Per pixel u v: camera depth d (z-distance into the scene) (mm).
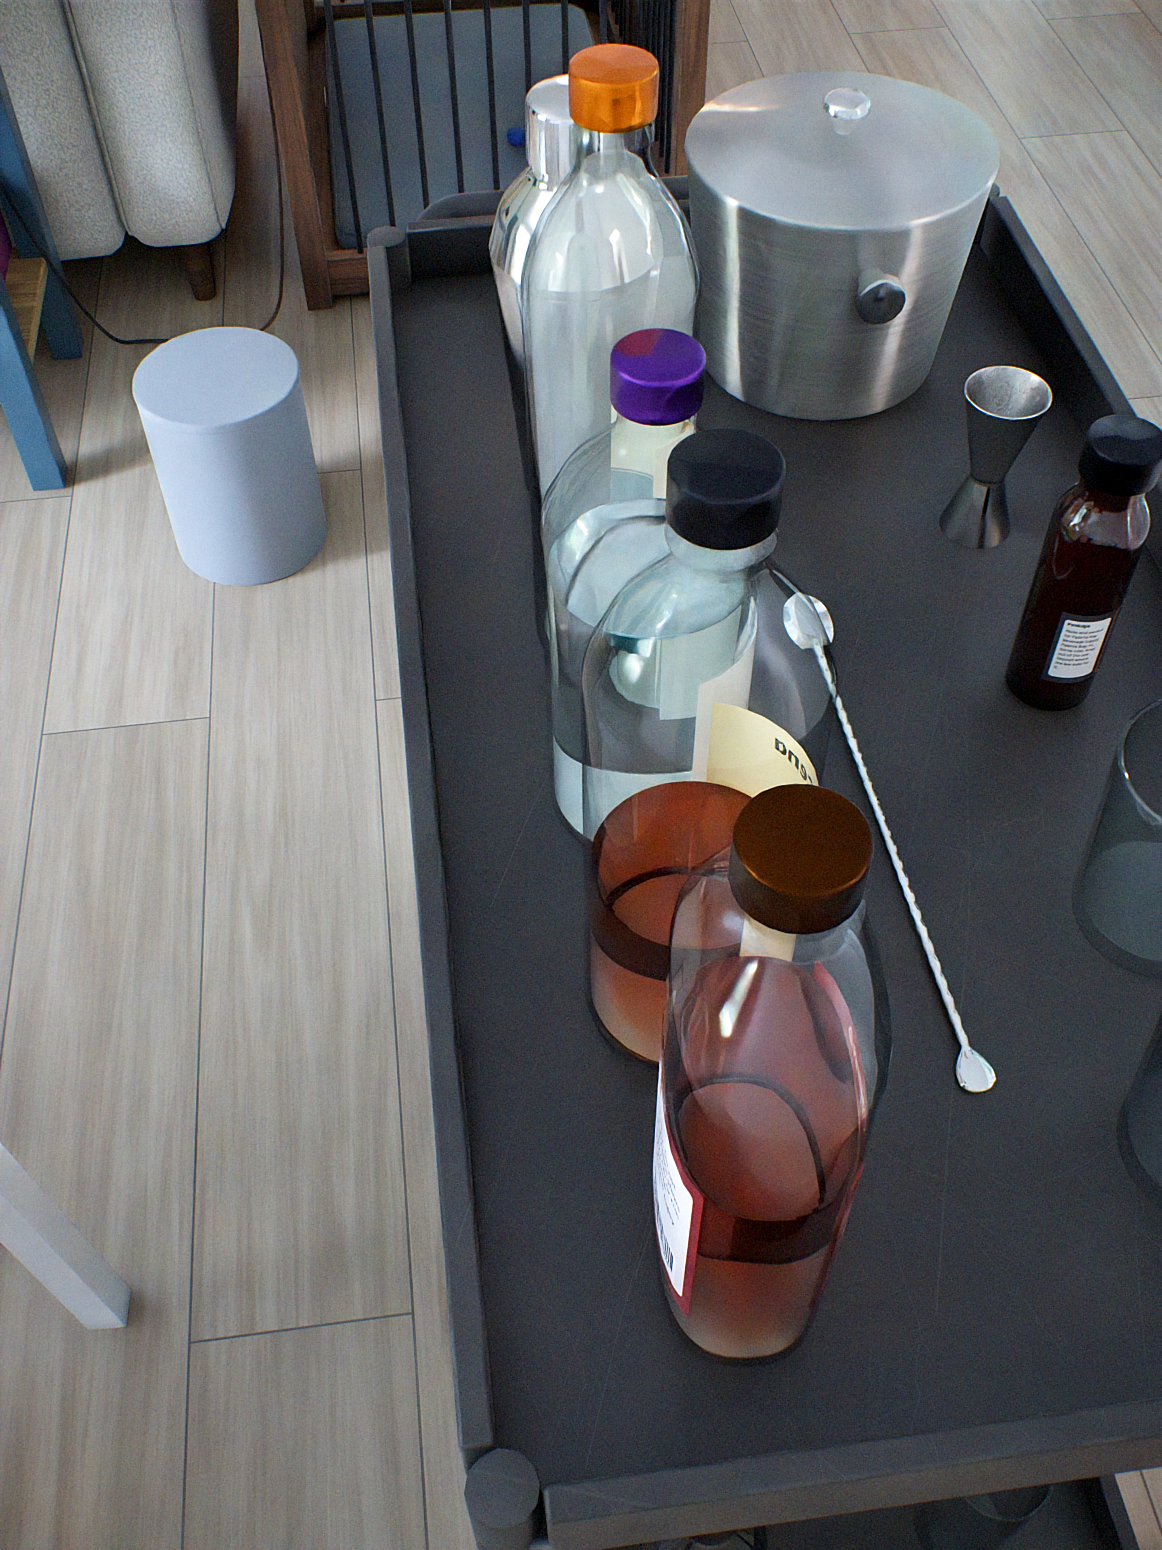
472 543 822
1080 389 874
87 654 1895
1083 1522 1043
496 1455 491
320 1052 1532
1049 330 908
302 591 1964
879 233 777
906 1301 555
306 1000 1571
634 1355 544
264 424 1800
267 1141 1470
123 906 1649
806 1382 537
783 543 820
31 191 2088
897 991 639
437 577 805
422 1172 1448
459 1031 629
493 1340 548
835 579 801
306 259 2301
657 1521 492
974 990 639
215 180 2216
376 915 1638
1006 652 765
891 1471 485
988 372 774
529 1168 590
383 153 2203
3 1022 1558
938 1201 580
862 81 867
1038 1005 634
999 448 767
